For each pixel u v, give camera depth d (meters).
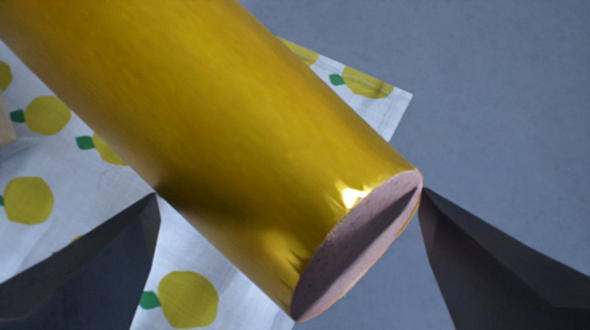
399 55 0.242
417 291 0.196
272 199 0.095
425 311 0.193
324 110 0.102
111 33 0.095
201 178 0.098
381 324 0.192
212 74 0.095
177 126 0.096
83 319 0.087
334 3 0.257
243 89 0.096
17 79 0.250
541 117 0.224
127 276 0.105
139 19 0.095
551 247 0.200
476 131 0.223
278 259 0.099
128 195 0.220
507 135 0.221
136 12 0.095
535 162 0.215
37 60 0.106
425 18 0.250
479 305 0.095
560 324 0.071
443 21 0.249
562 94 0.228
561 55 0.236
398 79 0.236
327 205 0.094
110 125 0.104
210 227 0.106
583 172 0.212
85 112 0.108
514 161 0.216
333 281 0.124
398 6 0.254
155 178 0.107
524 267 0.084
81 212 0.218
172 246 0.209
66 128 0.236
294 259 0.097
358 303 0.196
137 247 0.109
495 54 0.239
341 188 0.095
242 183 0.095
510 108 0.226
